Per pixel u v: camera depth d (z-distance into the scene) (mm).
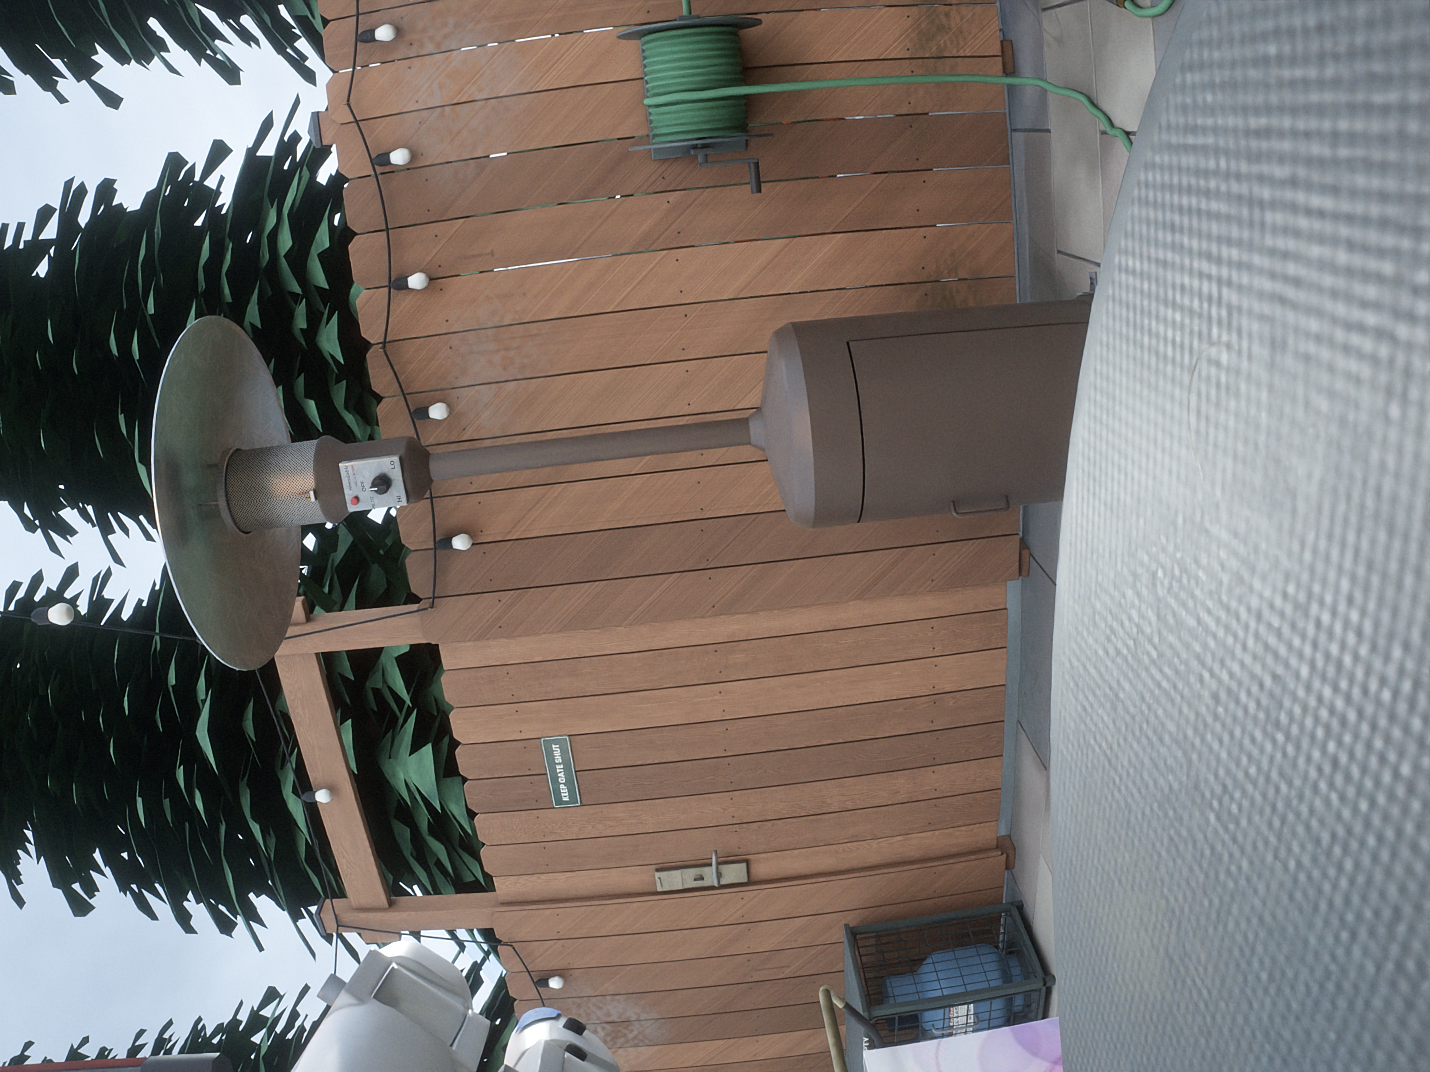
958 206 2660
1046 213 2518
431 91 2524
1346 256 325
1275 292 380
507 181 2612
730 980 3527
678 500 2917
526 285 2706
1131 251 518
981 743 3245
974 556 3000
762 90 2237
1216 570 464
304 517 2293
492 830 3305
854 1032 3231
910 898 3424
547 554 2961
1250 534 427
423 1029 87
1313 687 379
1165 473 513
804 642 3103
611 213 2649
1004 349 2124
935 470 2146
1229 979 456
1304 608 384
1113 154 2045
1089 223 2248
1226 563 453
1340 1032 353
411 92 2522
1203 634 483
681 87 2259
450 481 2880
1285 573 398
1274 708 413
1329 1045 361
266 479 2250
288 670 3114
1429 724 300
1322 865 372
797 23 2492
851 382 2113
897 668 3143
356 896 3418
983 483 2177
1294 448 381
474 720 3165
